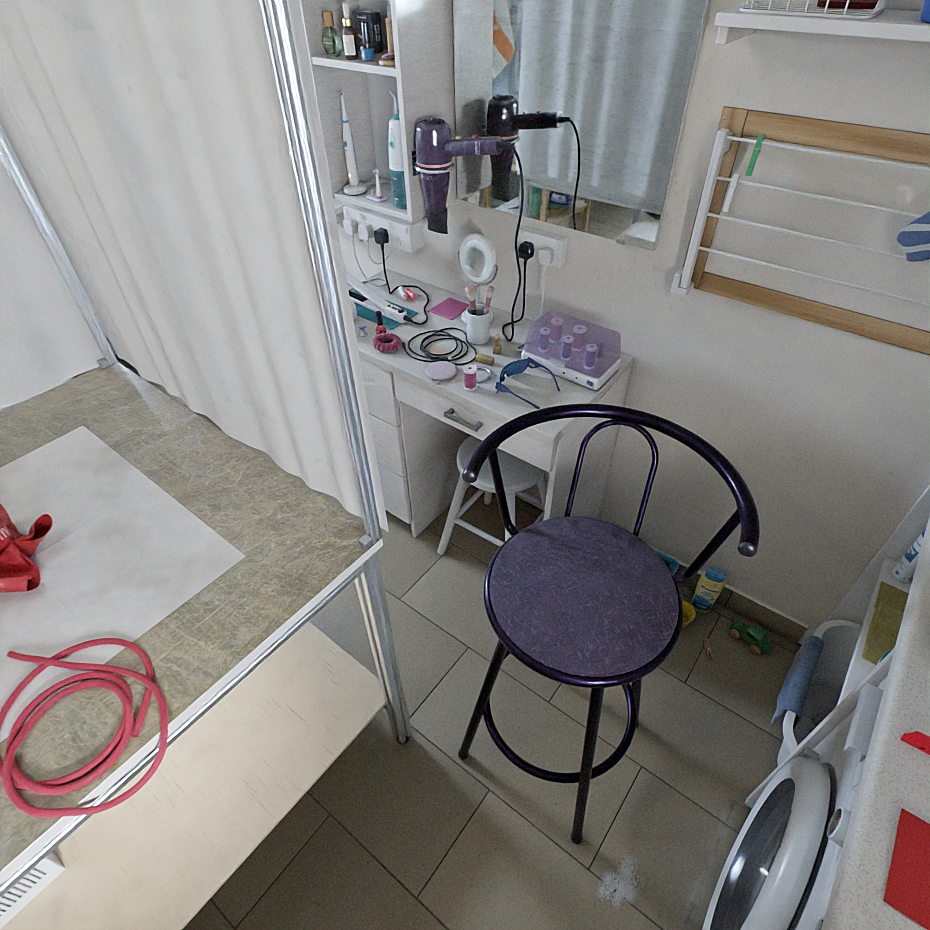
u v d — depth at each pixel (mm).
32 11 823
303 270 762
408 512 2097
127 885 1238
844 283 1182
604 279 1568
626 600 1087
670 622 1072
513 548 1196
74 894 1227
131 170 892
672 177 1319
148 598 971
